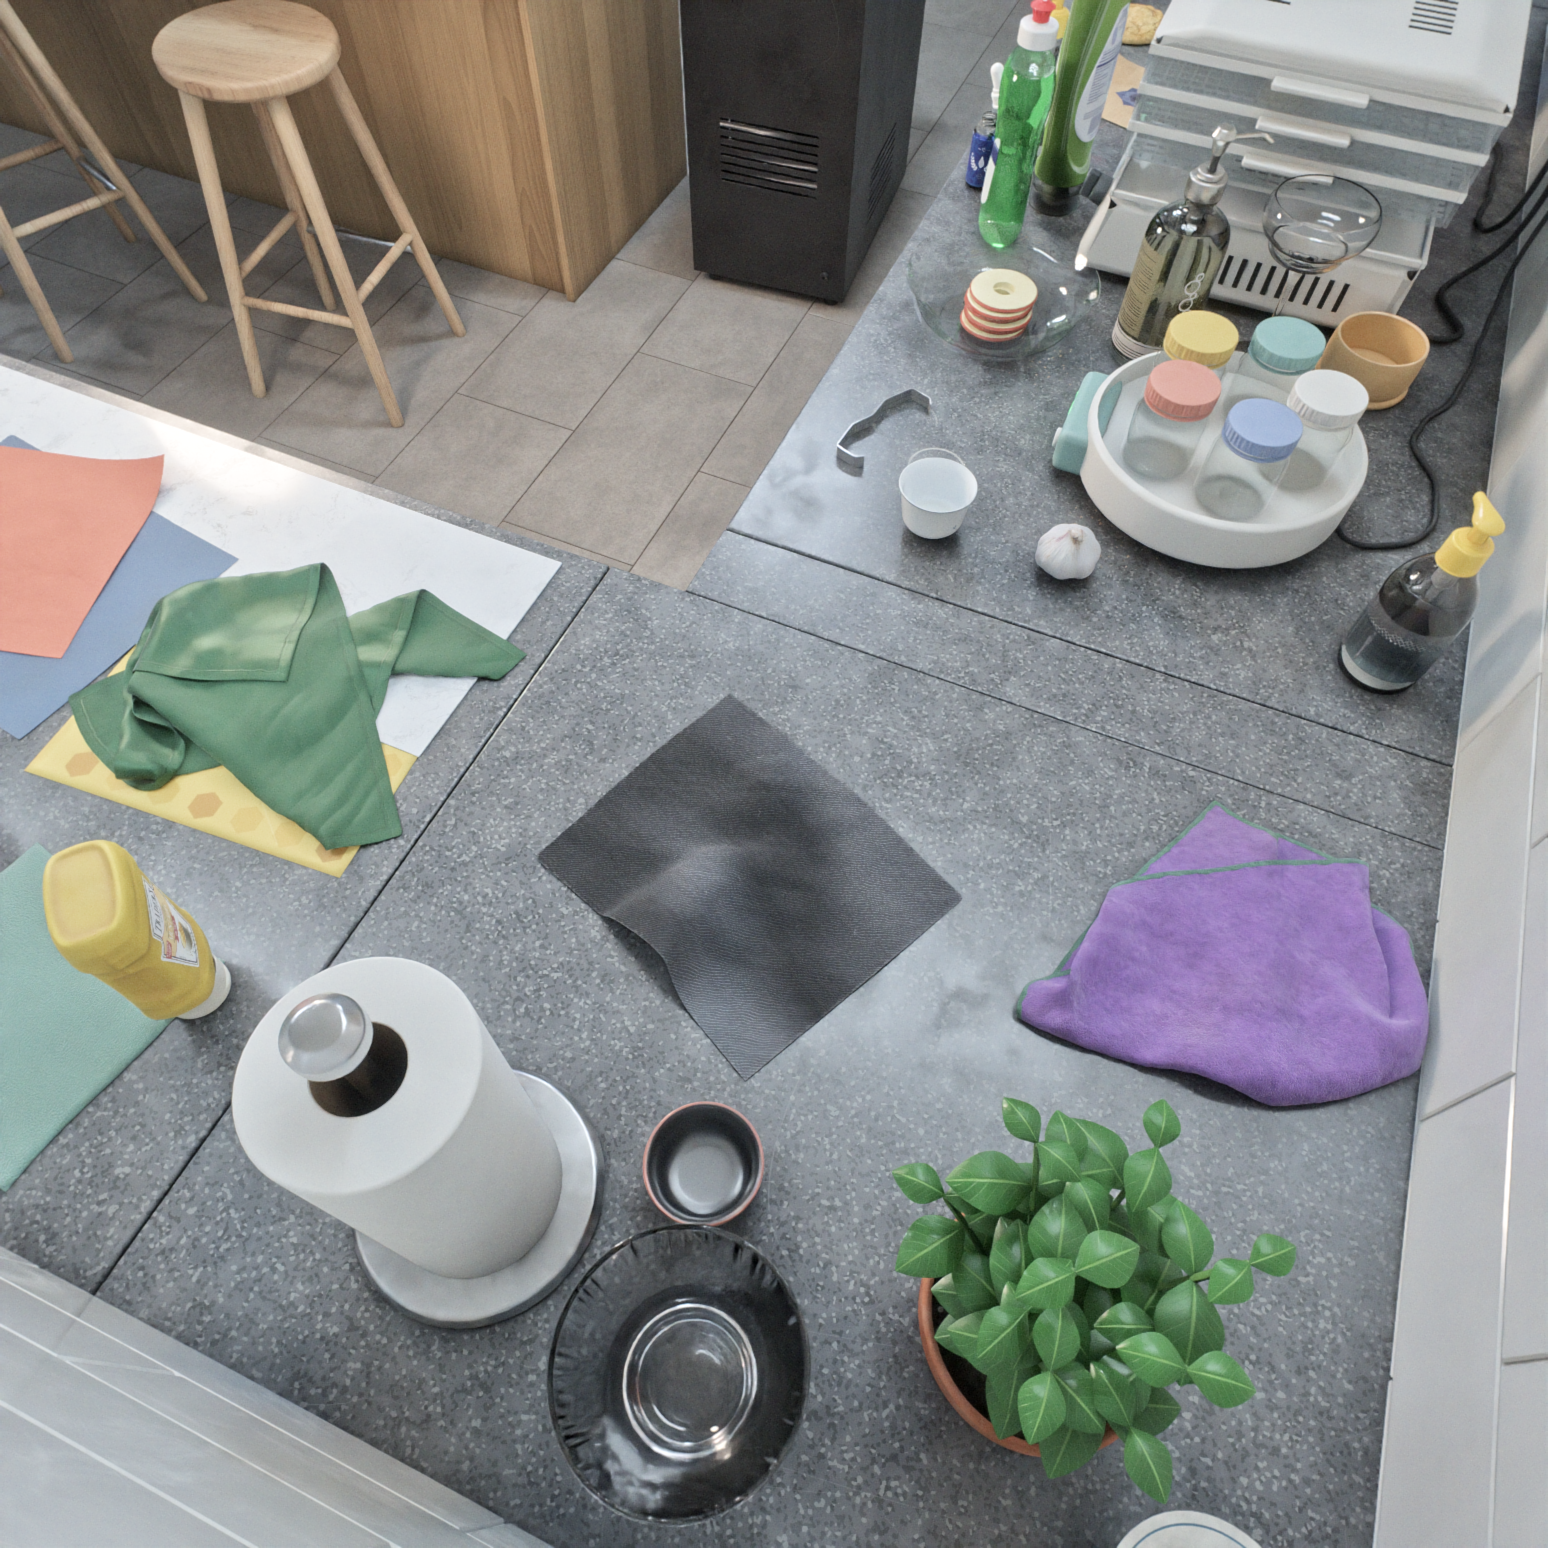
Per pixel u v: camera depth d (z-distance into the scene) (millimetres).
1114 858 776
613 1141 663
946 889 759
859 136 2278
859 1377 599
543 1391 592
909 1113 676
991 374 1064
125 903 584
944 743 827
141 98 2674
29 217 2719
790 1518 564
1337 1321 619
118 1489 295
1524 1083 579
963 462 996
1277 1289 627
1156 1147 461
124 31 2537
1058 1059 697
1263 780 815
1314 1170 663
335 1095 473
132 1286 616
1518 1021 609
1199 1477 578
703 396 2423
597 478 2275
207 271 2623
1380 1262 637
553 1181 610
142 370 2424
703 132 2338
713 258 2575
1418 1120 680
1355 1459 584
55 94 2175
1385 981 712
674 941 704
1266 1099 675
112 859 596
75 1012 699
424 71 2296
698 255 2581
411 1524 434
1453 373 1077
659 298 2610
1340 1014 694
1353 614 906
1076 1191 466
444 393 2408
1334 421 864
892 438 1011
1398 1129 678
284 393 2395
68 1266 621
